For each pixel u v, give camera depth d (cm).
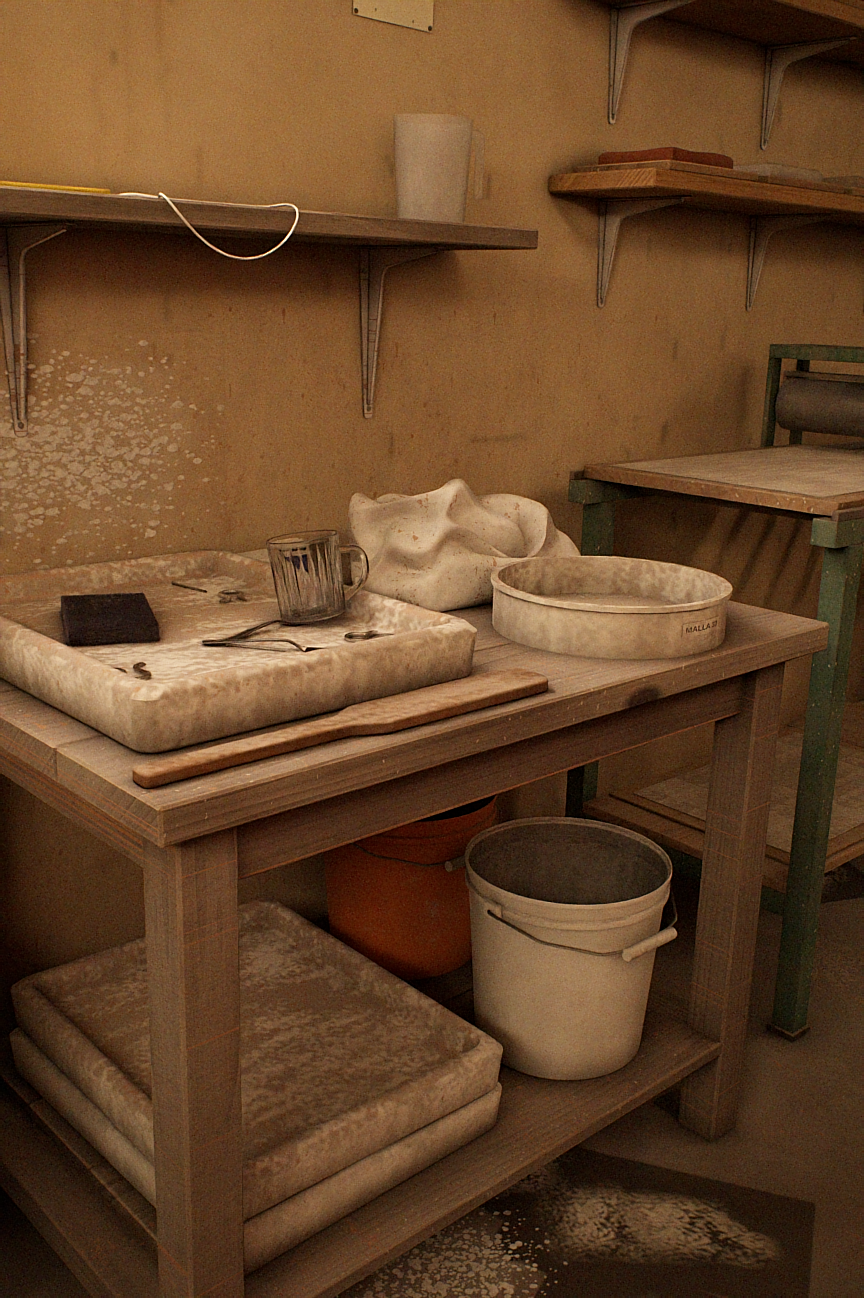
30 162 149.2
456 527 157.1
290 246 175.9
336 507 191.5
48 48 147.8
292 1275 128.2
